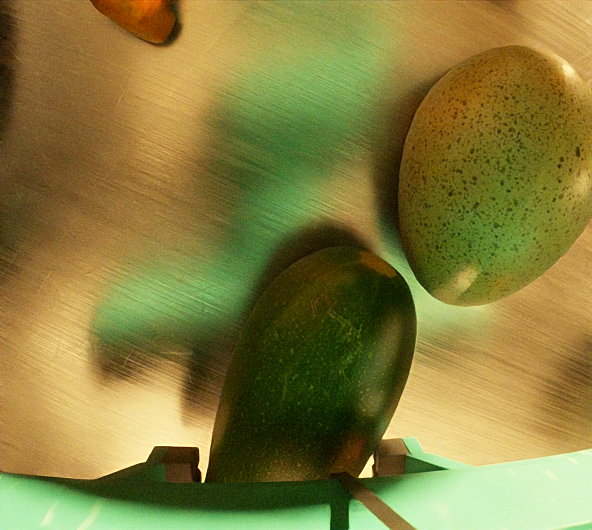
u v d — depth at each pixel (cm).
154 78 18.5
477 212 14.1
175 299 19.9
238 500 12.7
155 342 20.1
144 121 18.7
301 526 11.5
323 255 16.1
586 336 20.5
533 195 13.6
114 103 18.6
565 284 20.1
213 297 19.9
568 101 13.5
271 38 18.3
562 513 10.9
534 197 13.6
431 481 13.2
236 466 16.4
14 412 20.5
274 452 15.5
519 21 18.4
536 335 20.5
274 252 19.6
